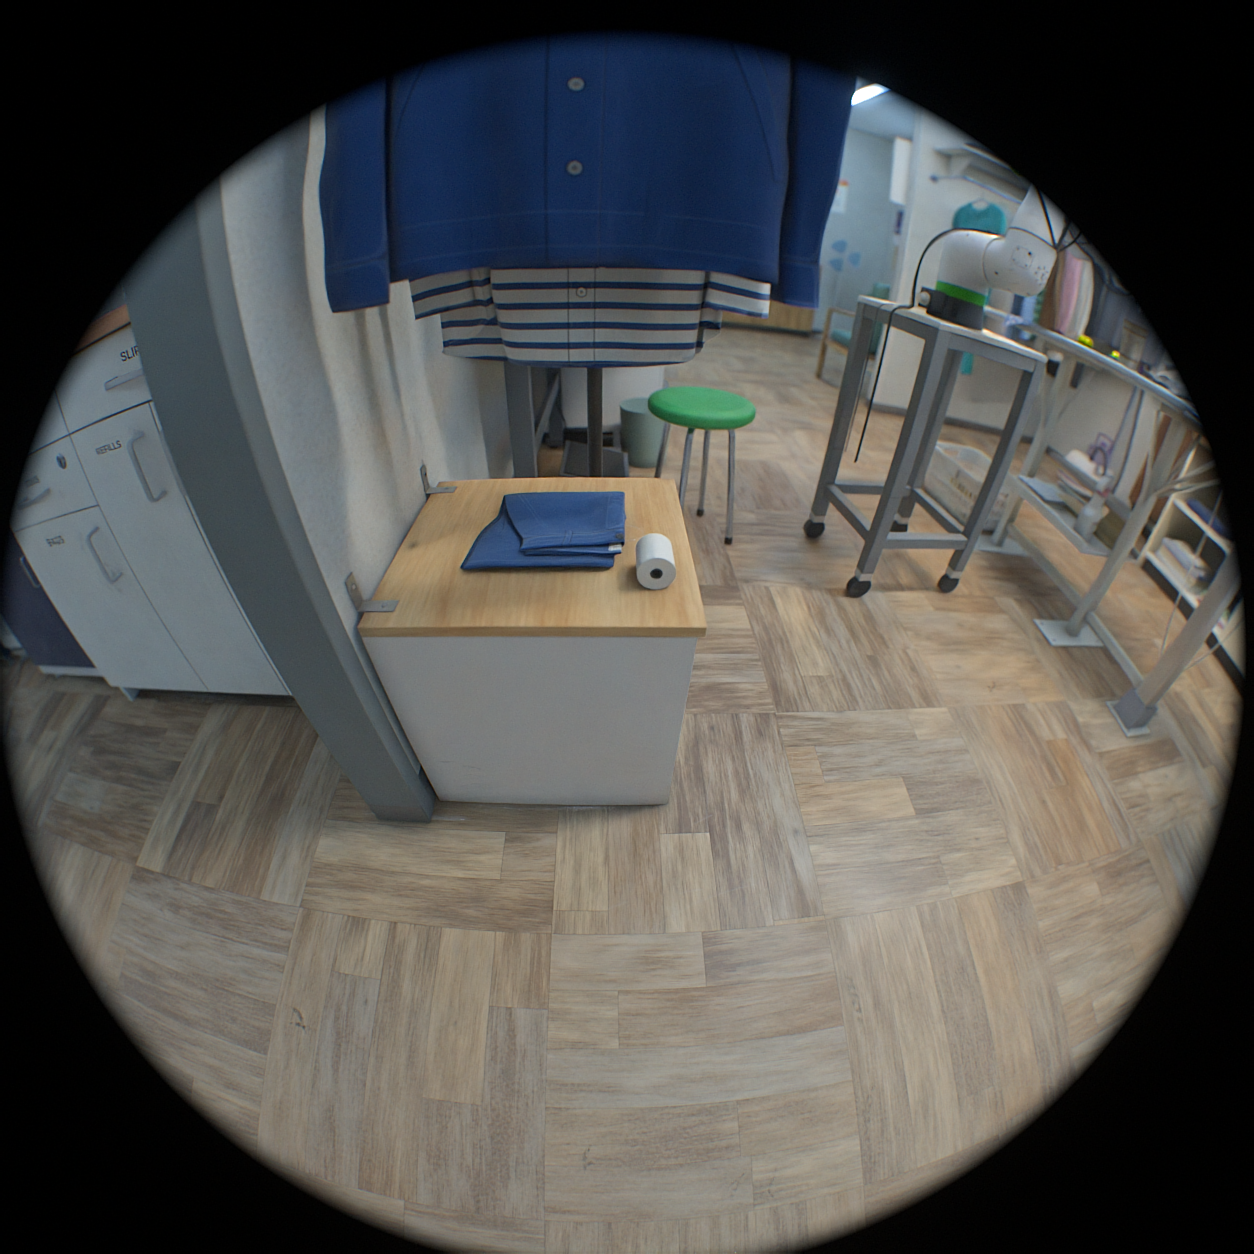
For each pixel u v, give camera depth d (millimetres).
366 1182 417
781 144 310
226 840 792
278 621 516
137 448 545
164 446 521
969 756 977
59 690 1016
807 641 1234
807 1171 456
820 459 2105
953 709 1076
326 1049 560
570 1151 494
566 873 811
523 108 278
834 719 1056
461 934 725
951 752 987
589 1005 655
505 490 848
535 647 620
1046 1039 529
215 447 362
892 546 1244
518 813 889
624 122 304
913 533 1255
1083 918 676
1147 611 1431
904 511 1543
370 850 816
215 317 280
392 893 764
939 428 1326
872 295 2411
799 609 1324
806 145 309
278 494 420
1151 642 1289
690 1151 495
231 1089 470
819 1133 498
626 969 697
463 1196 428
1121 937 625
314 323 432
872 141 3323
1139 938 610
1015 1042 542
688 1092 560
